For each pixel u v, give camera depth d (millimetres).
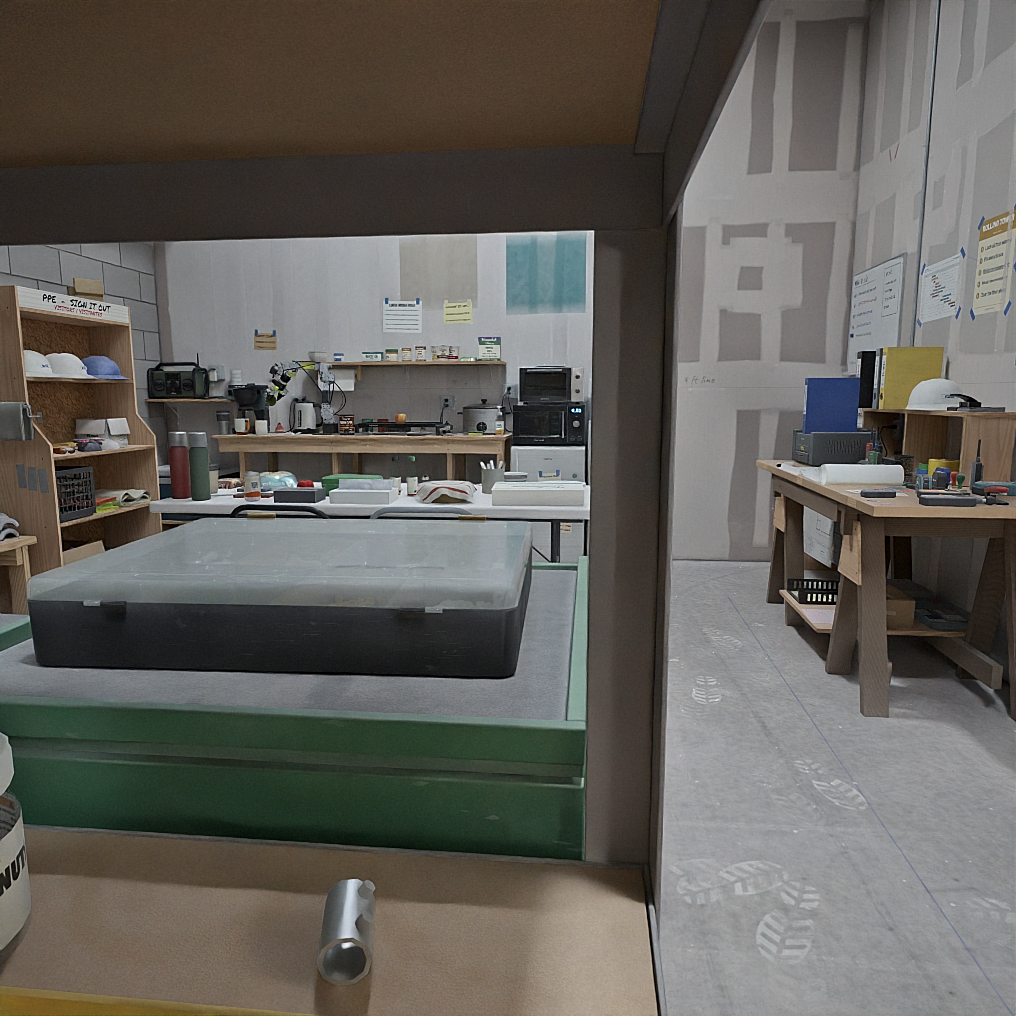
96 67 267
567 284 5179
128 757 469
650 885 391
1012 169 3093
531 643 621
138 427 4811
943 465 3367
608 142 347
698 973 1545
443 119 318
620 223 357
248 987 325
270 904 378
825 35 4773
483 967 336
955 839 2008
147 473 4852
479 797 441
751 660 3362
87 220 385
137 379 5295
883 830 2050
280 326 5446
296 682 538
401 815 448
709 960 1580
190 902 380
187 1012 237
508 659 541
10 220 390
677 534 5360
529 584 759
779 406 5149
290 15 231
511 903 379
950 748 2523
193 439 3092
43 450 3891
